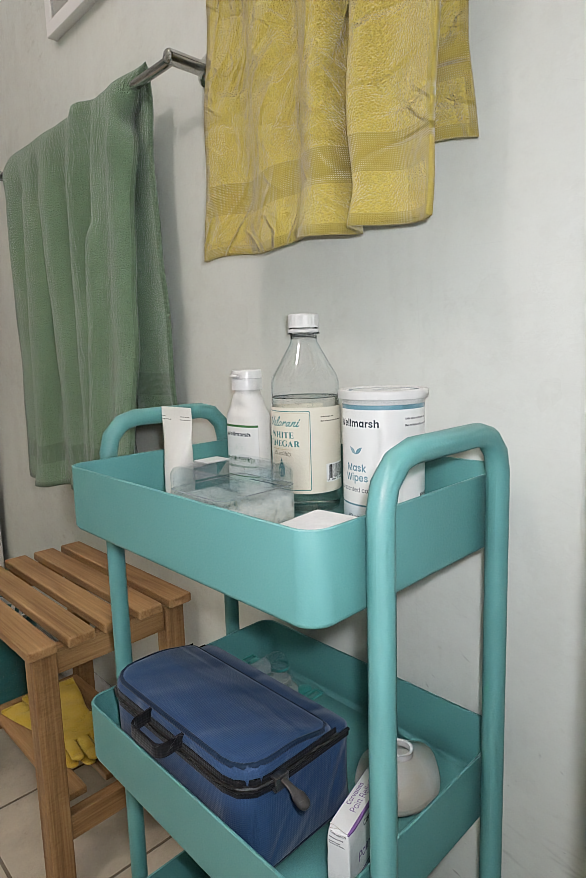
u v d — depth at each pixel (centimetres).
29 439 138.4
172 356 100.6
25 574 119.9
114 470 71.4
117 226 95.9
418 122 56.1
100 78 113.8
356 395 59.1
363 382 75.6
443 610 70.8
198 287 98.8
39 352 124.6
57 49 125.1
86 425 114.4
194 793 56.9
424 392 59.6
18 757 130.9
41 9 128.2
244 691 64.3
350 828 51.5
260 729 57.1
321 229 64.3
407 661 75.8
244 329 91.4
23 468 170.6
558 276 56.6
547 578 61.0
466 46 56.1
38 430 127.3
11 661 142.4
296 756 55.0
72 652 94.3
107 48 110.6
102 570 122.7
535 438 60.2
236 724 58.0
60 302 116.1
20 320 133.2
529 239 58.2
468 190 62.2
